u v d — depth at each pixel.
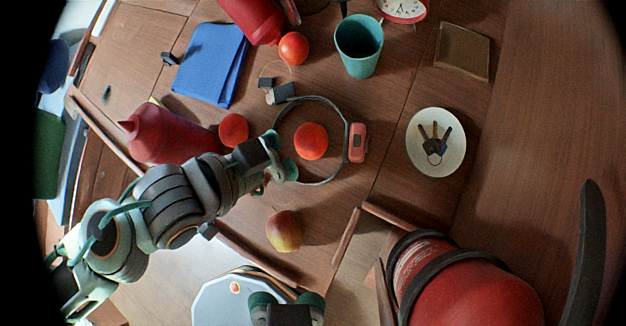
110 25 0.602
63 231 0.967
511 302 0.111
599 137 0.135
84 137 0.772
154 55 0.554
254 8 0.427
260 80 0.500
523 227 0.220
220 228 0.491
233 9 0.424
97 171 0.888
